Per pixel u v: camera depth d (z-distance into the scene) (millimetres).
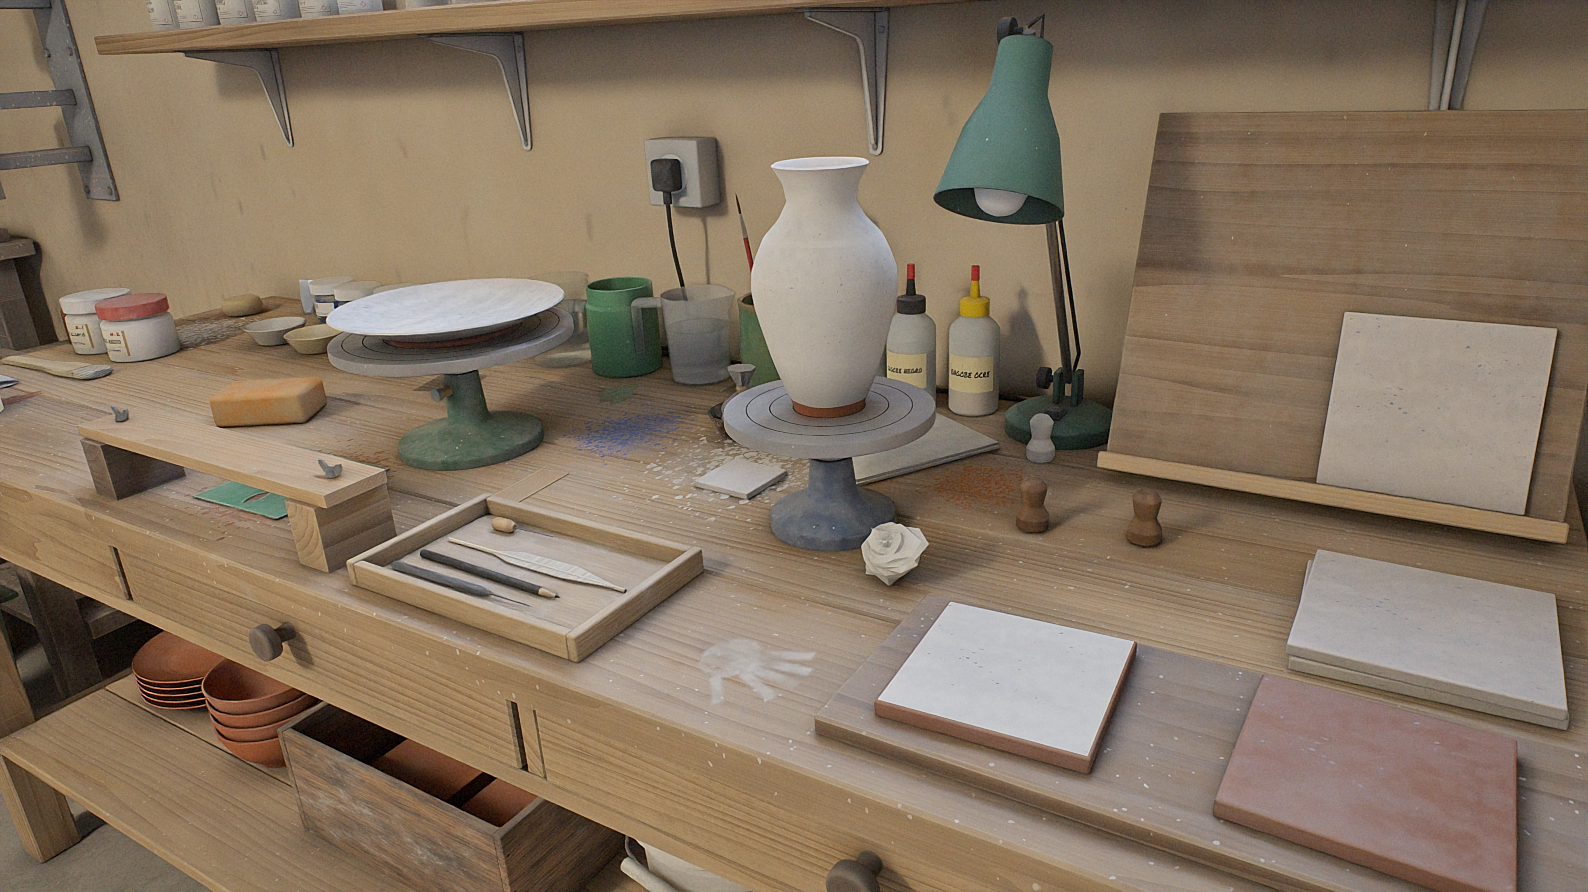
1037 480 861
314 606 834
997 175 790
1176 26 995
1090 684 622
